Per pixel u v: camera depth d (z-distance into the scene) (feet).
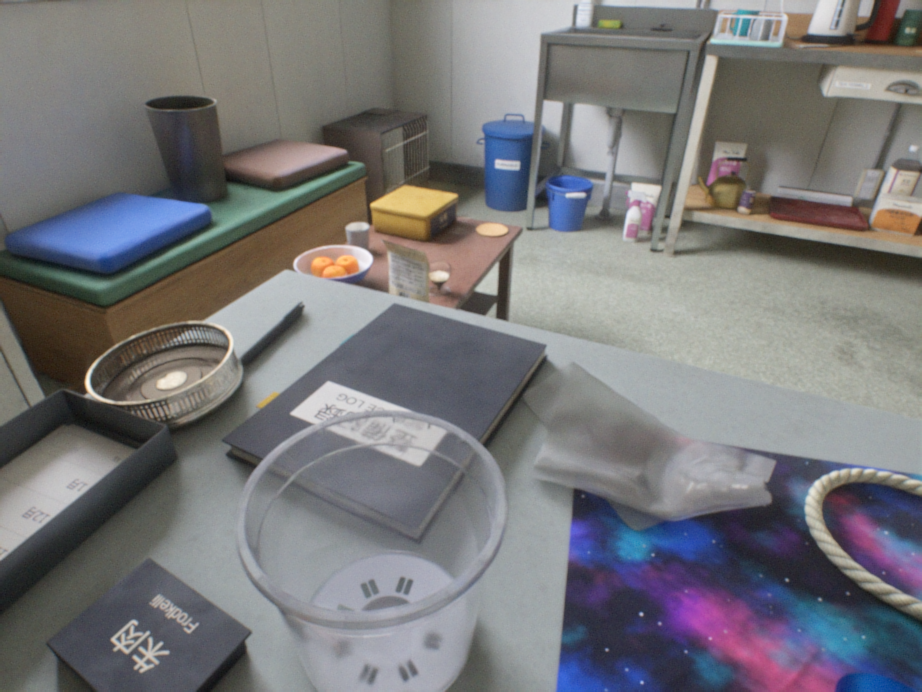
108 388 1.740
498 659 1.085
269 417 1.586
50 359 5.384
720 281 7.627
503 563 1.264
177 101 6.080
